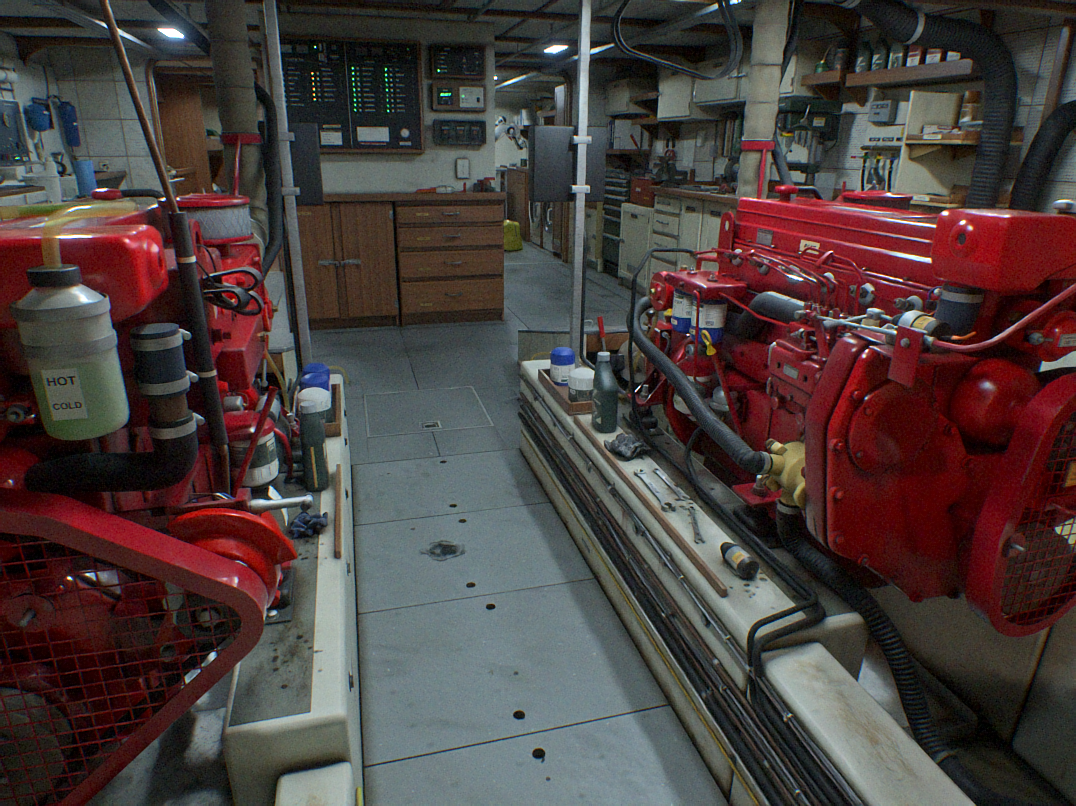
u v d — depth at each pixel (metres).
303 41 4.139
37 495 0.725
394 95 4.373
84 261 0.673
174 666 1.010
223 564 0.798
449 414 3.185
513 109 10.699
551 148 2.306
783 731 1.080
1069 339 1.118
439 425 3.057
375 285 4.552
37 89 5.276
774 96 2.135
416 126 4.471
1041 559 1.141
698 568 1.372
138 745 0.812
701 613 1.357
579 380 2.160
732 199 4.176
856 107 3.906
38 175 4.314
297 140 2.098
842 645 1.246
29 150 4.889
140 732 0.807
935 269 1.086
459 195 4.460
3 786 0.811
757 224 1.727
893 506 1.180
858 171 3.937
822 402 1.113
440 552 2.105
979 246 0.994
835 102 3.843
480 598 1.894
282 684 1.067
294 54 4.151
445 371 3.791
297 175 2.132
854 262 1.391
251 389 1.701
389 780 1.343
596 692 1.570
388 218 4.428
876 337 1.073
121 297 0.693
